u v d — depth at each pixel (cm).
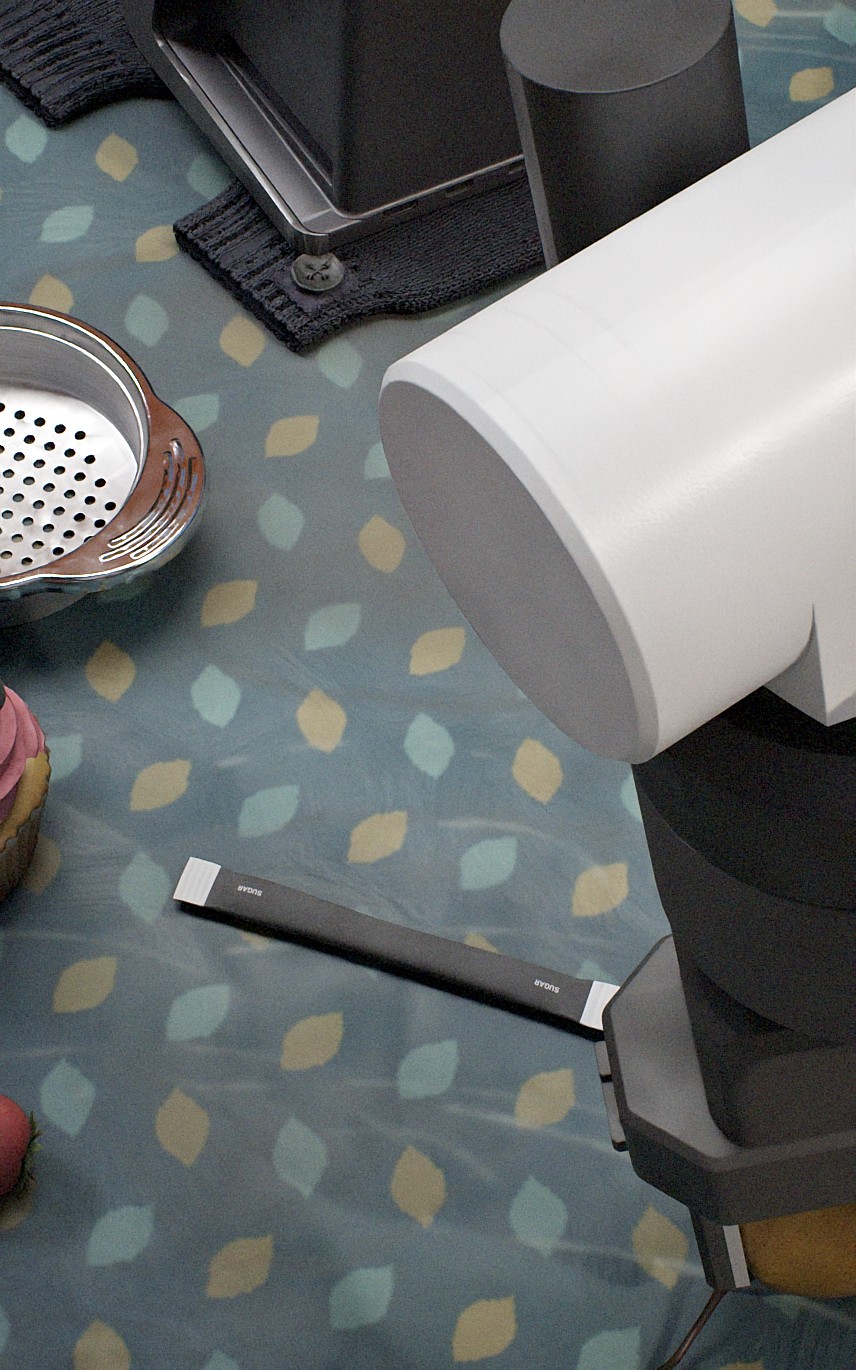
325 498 72.9
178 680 69.5
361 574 71.5
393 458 39.0
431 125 74.6
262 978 64.8
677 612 35.0
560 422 34.7
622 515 34.5
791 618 36.1
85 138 80.1
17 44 81.0
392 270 76.4
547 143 40.0
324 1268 60.8
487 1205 61.7
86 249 77.7
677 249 36.2
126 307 76.5
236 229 77.1
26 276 77.0
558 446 34.6
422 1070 63.5
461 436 35.7
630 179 39.9
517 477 34.6
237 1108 62.9
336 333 76.1
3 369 74.0
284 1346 59.7
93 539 68.2
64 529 71.8
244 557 71.7
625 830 67.3
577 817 67.5
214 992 64.5
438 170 76.1
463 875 66.5
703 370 35.1
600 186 40.1
